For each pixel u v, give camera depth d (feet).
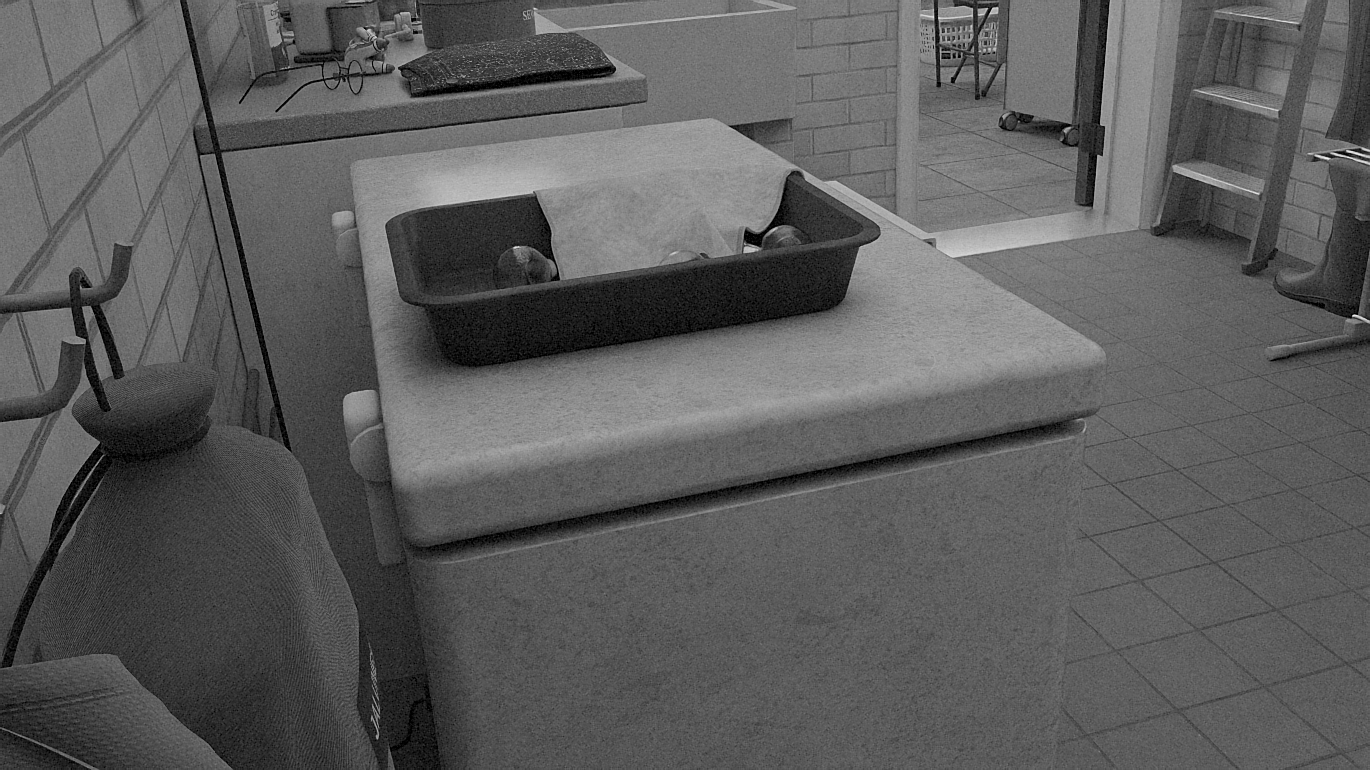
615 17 9.913
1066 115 15.832
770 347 2.764
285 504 1.848
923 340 2.750
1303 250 11.247
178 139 4.488
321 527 2.169
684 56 8.820
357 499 5.734
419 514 2.324
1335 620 6.168
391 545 2.895
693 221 3.163
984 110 18.301
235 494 1.741
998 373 2.603
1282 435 8.071
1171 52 11.696
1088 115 12.892
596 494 2.419
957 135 16.844
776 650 2.709
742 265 2.804
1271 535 6.945
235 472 1.785
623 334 2.813
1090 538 7.033
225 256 5.128
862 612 2.739
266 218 5.117
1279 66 11.147
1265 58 11.301
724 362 2.698
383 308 3.170
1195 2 11.620
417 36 7.147
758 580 2.619
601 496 2.425
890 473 2.616
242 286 5.197
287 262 5.213
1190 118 11.700
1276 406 8.477
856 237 2.852
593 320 2.767
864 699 2.844
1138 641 6.111
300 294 5.283
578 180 4.322
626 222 3.267
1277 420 8.278
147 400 1.678
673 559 2.533
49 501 2.148
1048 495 2.767
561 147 4.844
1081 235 12.303
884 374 2.586
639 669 2.618
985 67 21.757
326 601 1.921
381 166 4.719
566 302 2.718
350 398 2.839
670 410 2.480
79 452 2.403
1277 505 7.246
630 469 2.420
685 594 2.577
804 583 2.659
